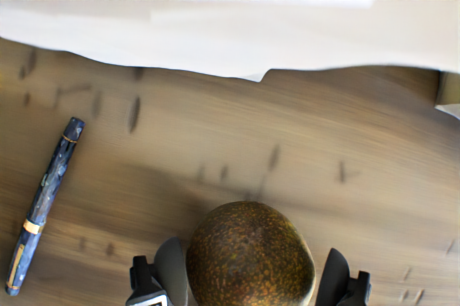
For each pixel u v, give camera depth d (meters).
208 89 0.232
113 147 0.234
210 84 0.231
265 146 0.240
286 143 0.240
